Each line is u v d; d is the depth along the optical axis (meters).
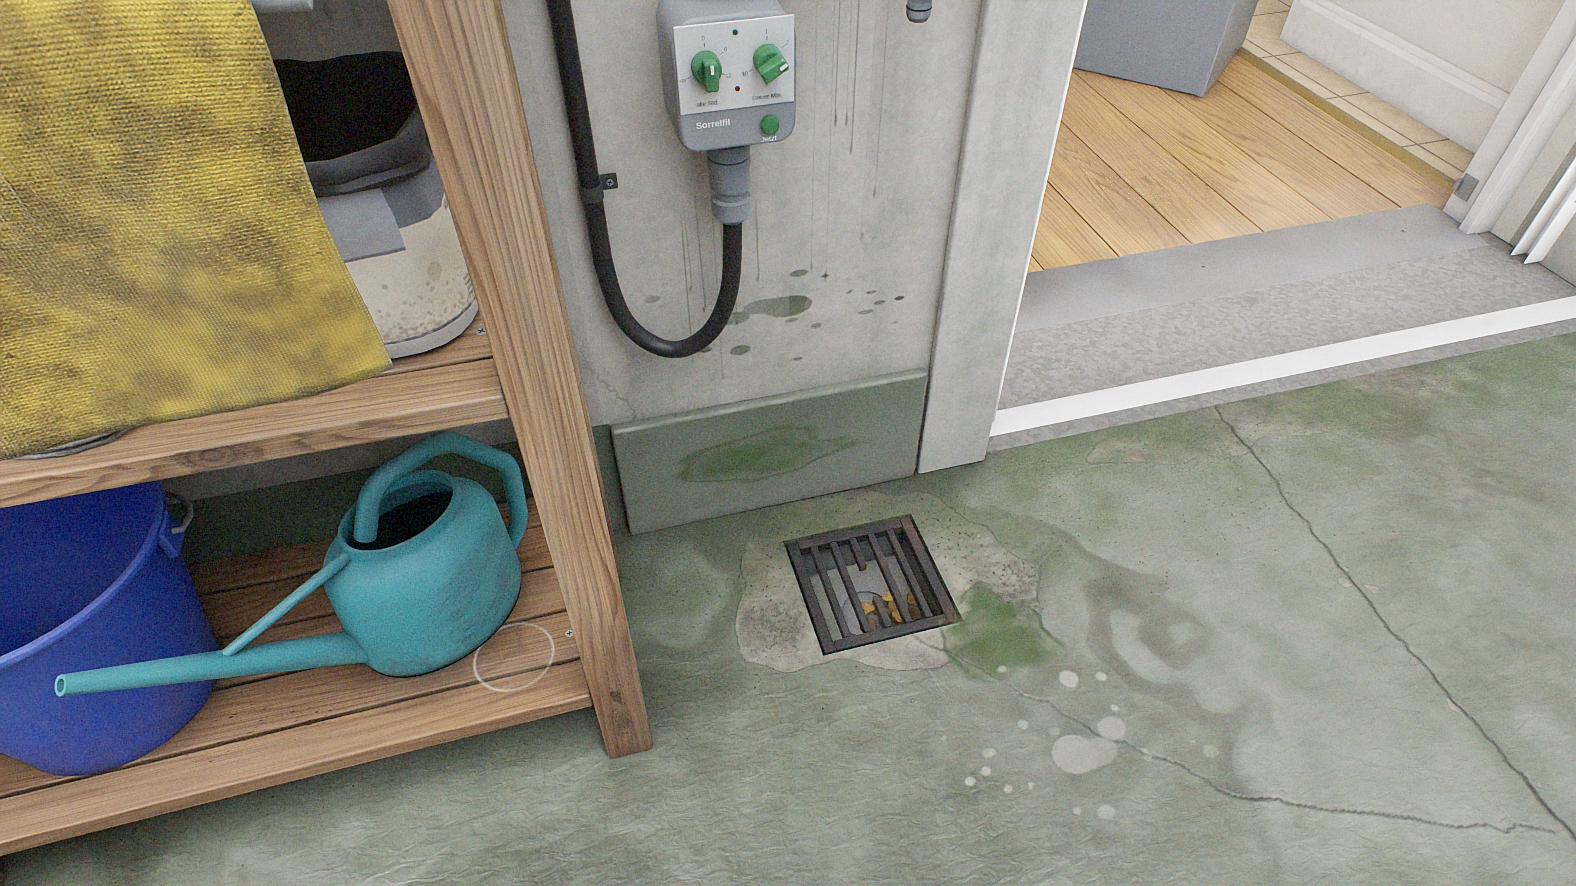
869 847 0.779
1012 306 0.939
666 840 0.784
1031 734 0.852
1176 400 1.177
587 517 0.611
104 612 0.620
